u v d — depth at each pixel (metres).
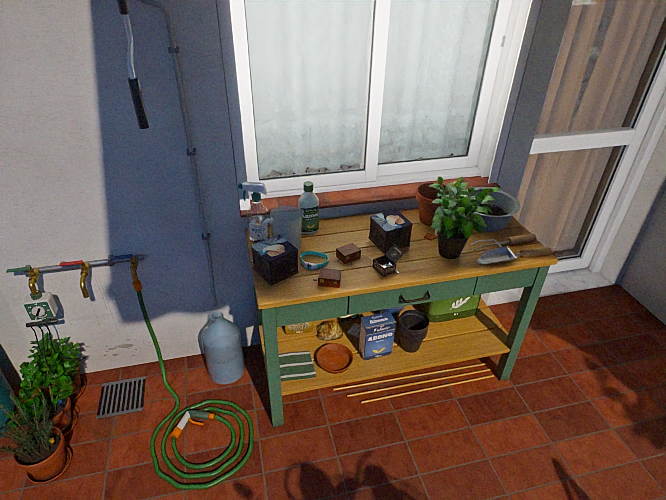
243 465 1.747
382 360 1.918
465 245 1.753
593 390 2.059
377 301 1.616
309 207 1.721
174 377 2.078
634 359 2.207
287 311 1.545
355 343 1.990
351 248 1.664
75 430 1.860
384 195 1.923
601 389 2.064
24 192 1.567
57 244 1.703
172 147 1.599
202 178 1.690
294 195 1.911
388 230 1.651
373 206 1.942
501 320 2.403
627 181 2.410
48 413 1.660
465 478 1.729
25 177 1.540
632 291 2.571
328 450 1.810
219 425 1.889
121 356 2.083
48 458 1.616
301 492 1.678
